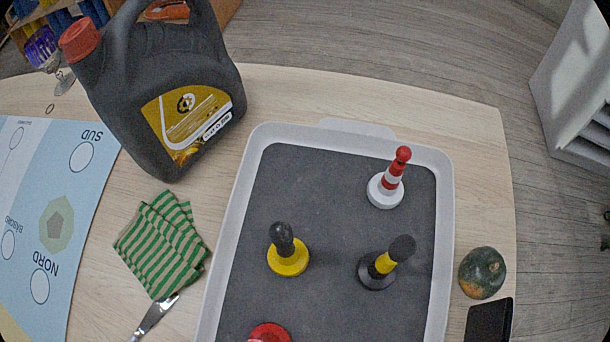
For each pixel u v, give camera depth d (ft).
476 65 5.236
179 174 1.394
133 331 1.107
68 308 1.103
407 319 1.122
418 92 1.676
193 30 1.123
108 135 1.564
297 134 1.474
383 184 1.260
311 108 1.620
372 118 1.588
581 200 3.862
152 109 1.024
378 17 5.832
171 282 1.152
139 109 0.967
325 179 1.411
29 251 1.222
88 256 1.257
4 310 1.015
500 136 1.543
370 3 6.101
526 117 4.668
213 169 1.468
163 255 1.216
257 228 1.313
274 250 1.213
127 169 1.479
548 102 4.338
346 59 5.181
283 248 0.975
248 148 1.390
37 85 1.922
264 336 0.940
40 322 1.037
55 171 1.465
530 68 5.357
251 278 1.216
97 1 4.812
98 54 0.805
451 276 1.104
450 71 5.107
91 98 0.916
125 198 1.403
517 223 3.766
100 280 1.206
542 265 3.435
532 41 5.928
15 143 1.600
